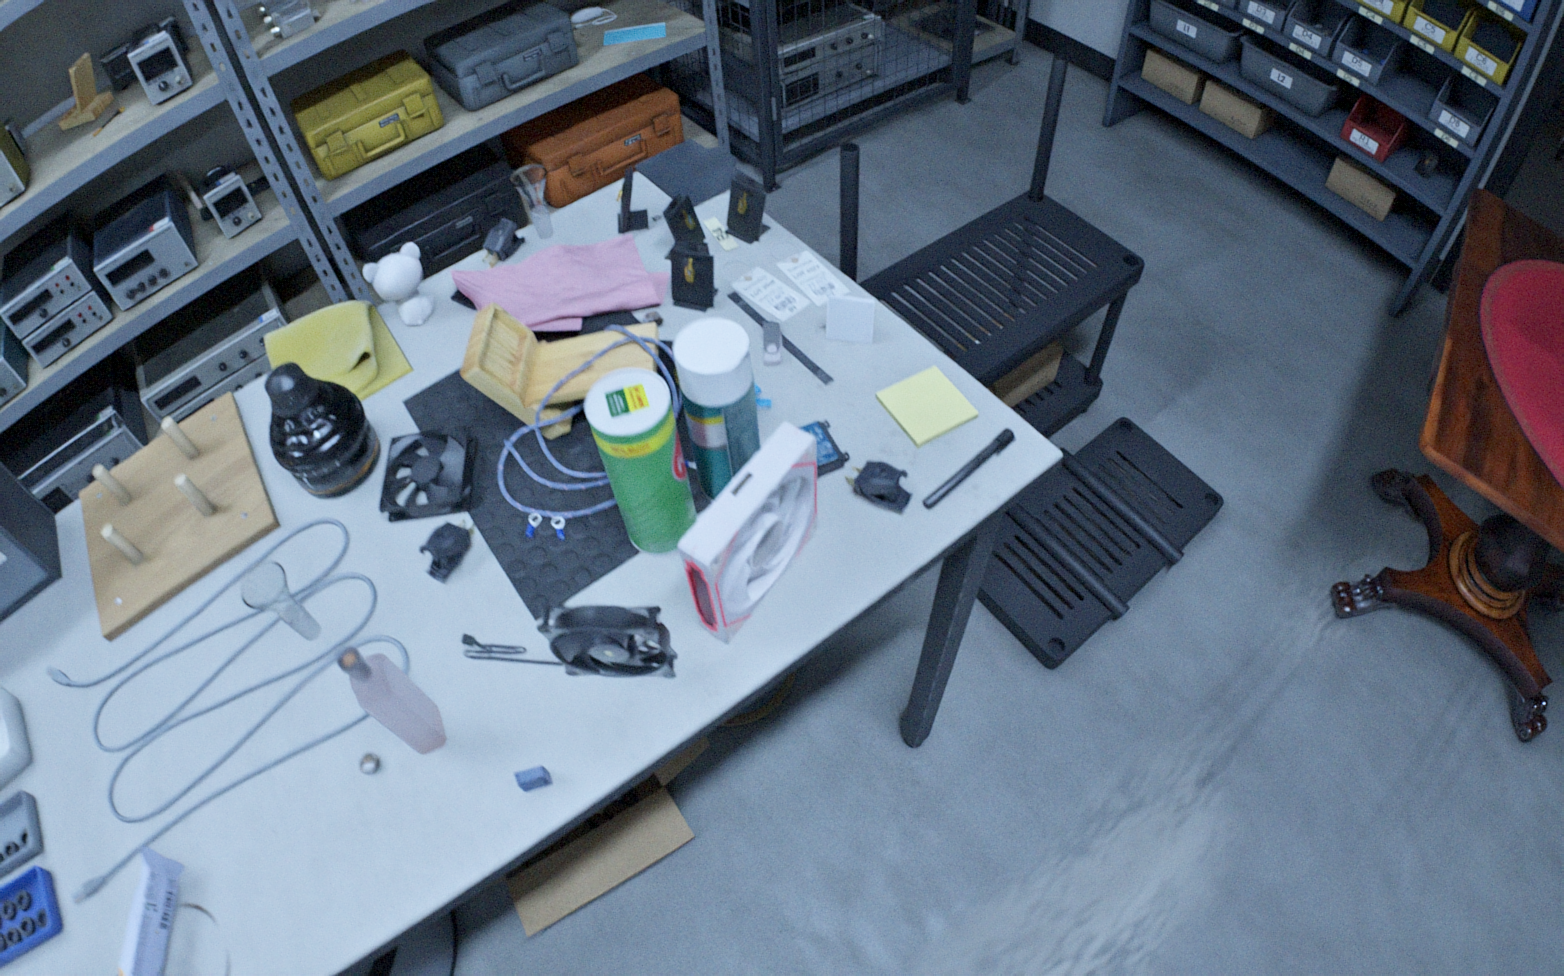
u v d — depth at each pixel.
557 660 0.724
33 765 0.667
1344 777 1.437
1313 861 1.354
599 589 0.763
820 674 1.656
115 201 1.805
